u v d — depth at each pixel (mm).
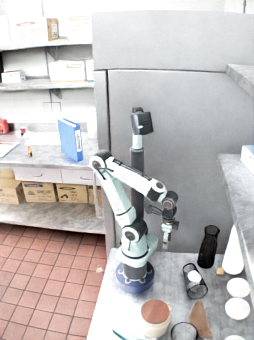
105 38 943
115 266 1253
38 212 2689
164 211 921
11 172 3003
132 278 1116
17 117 2800
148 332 889
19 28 2101
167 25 892
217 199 1191
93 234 2754
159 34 911
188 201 1216
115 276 1165
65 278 2257
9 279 2220
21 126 2804
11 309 1949
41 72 2539
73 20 2026
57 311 1960
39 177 2279
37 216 2633
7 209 2729
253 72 745
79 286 2183
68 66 2250
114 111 1070
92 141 2534
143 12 882
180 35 902
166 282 1160
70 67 2252
